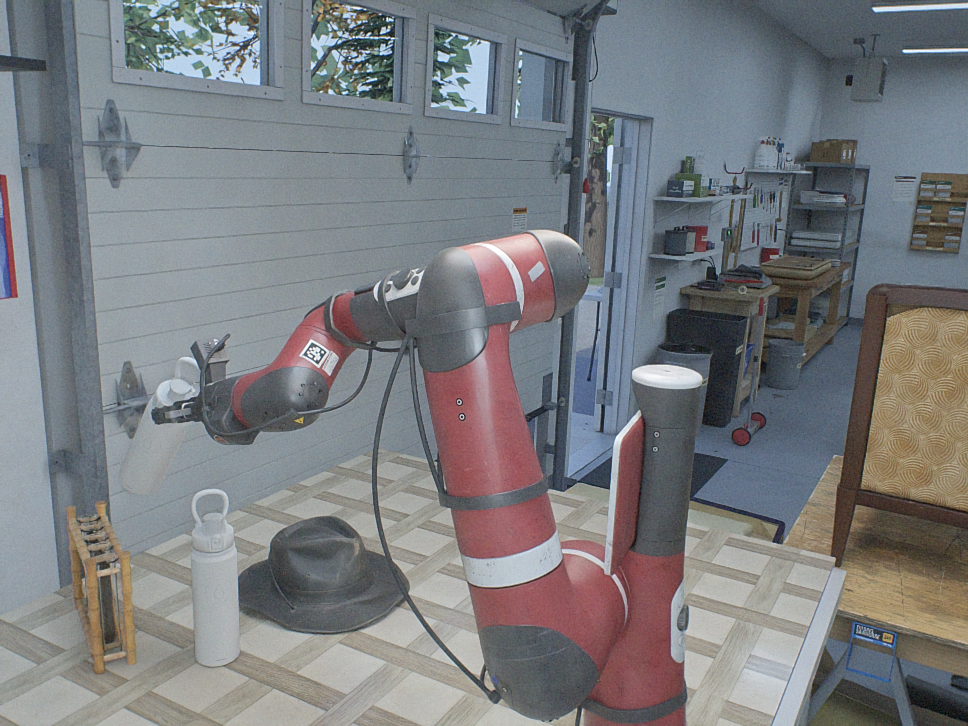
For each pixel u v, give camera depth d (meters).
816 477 5.025
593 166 13.130
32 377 1.952
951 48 7.961
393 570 0.917
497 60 3.346
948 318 2.066
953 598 2.140
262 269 2.420
